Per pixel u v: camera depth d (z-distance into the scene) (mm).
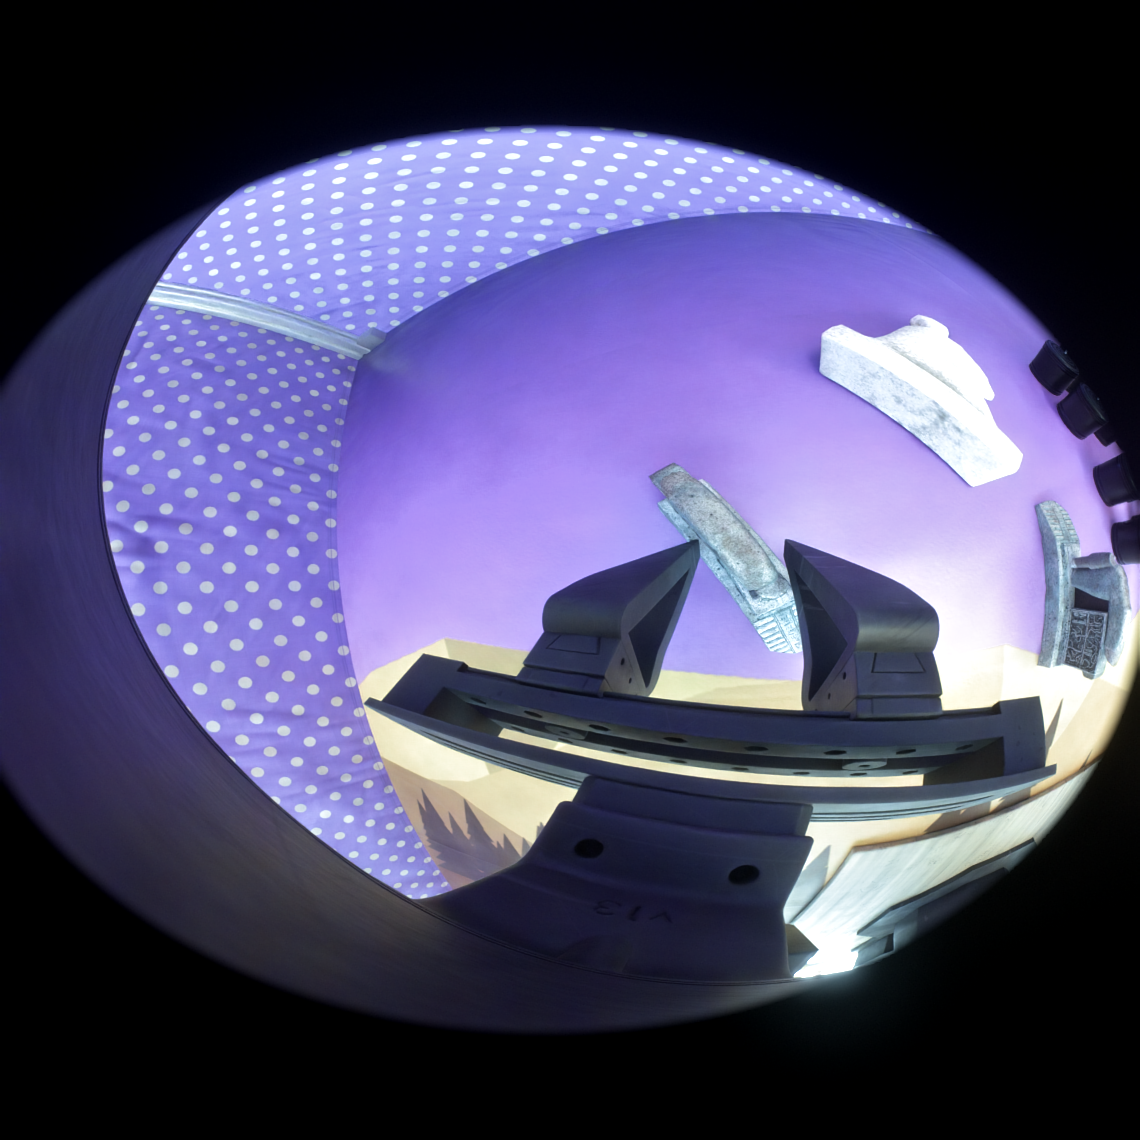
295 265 145
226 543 239
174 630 188
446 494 256
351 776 282
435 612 261
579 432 200
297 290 194
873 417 114
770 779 142
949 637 100
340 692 308
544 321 211
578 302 195
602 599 80
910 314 69
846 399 120
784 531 147
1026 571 70
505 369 230
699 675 168
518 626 223
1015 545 74
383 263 190
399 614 284
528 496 219
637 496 184
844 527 131
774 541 149
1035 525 63
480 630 239
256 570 262
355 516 322
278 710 248
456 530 250
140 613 164
